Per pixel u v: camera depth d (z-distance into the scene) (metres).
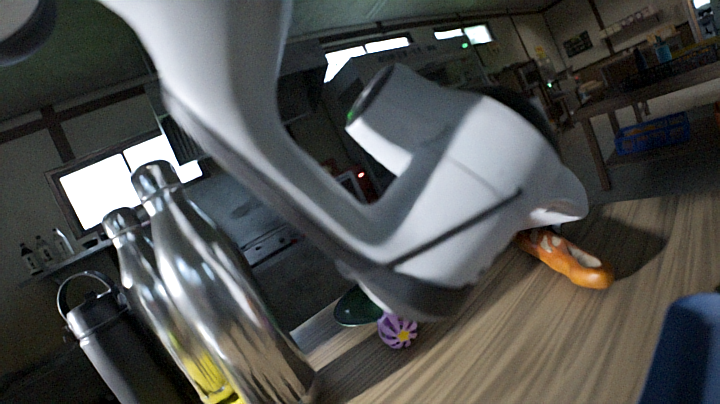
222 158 0.156
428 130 0.195
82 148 1.984
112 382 0.296
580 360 0.192
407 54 2.729
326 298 2.259
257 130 0.153
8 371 1.568
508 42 5.114
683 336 0.158
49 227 1.821
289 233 2.196
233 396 0.362
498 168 0.167
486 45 4.715
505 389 0.205
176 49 0.127
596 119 4.637
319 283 2.248
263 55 0.146
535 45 5.685
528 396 0.189
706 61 1.385
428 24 4.045
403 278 0.180
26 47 0.165
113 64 1.920
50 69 1.597
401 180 0.204
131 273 0.323
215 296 0.242
